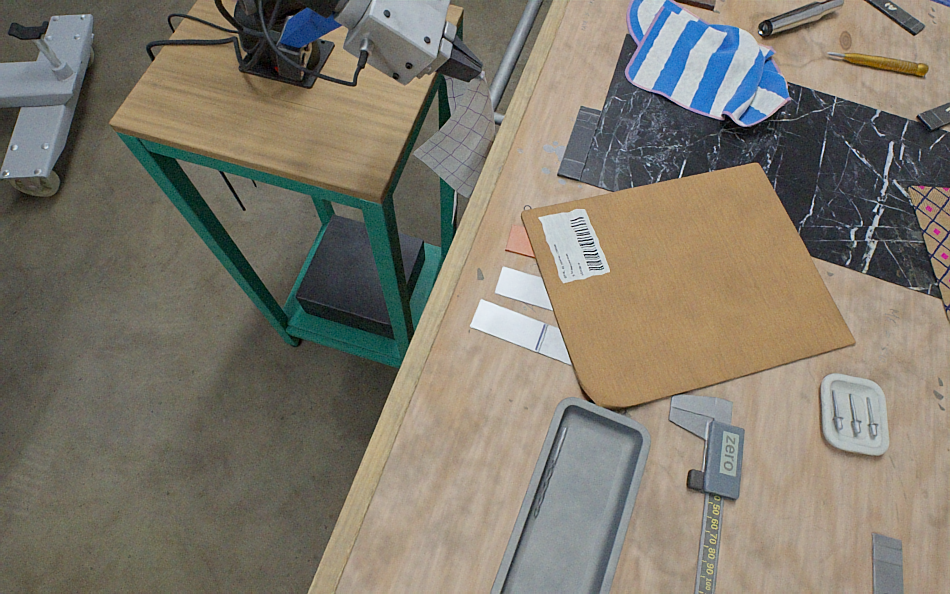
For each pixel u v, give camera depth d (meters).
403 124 0.675
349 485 1.311
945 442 0.498
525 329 0.525
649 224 0.572
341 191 0.646
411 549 0.447
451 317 0.528
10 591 1.188
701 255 0.561
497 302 0.536
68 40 1.636
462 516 0.458
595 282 0.542
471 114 0.566
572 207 0.577
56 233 1.543
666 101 0.644
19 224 1.550
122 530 1.248
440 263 1.387
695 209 0.582
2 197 1.583
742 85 0.633
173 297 1.481
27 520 1.247
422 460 0.475
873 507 0.473
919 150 0.633
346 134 0.666
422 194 1.641
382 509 0.458
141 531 1.250
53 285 1.480
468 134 0.585
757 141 0.627
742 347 0.524
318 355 1.434
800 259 0.564
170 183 0.763
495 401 0.498
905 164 0.624
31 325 1.433
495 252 0.558
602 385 0.498
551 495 0.465
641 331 0.525
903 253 0.576
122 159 1.650
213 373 1.403
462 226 0.568
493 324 0.526
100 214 1.573
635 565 0.448
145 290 1.485
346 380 1.411
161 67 0.698
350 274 1.254
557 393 0.503
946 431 0.502
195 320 1.458
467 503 0.463
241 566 1.231
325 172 0.643
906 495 0.478
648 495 0.471
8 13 1.876
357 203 0.664
